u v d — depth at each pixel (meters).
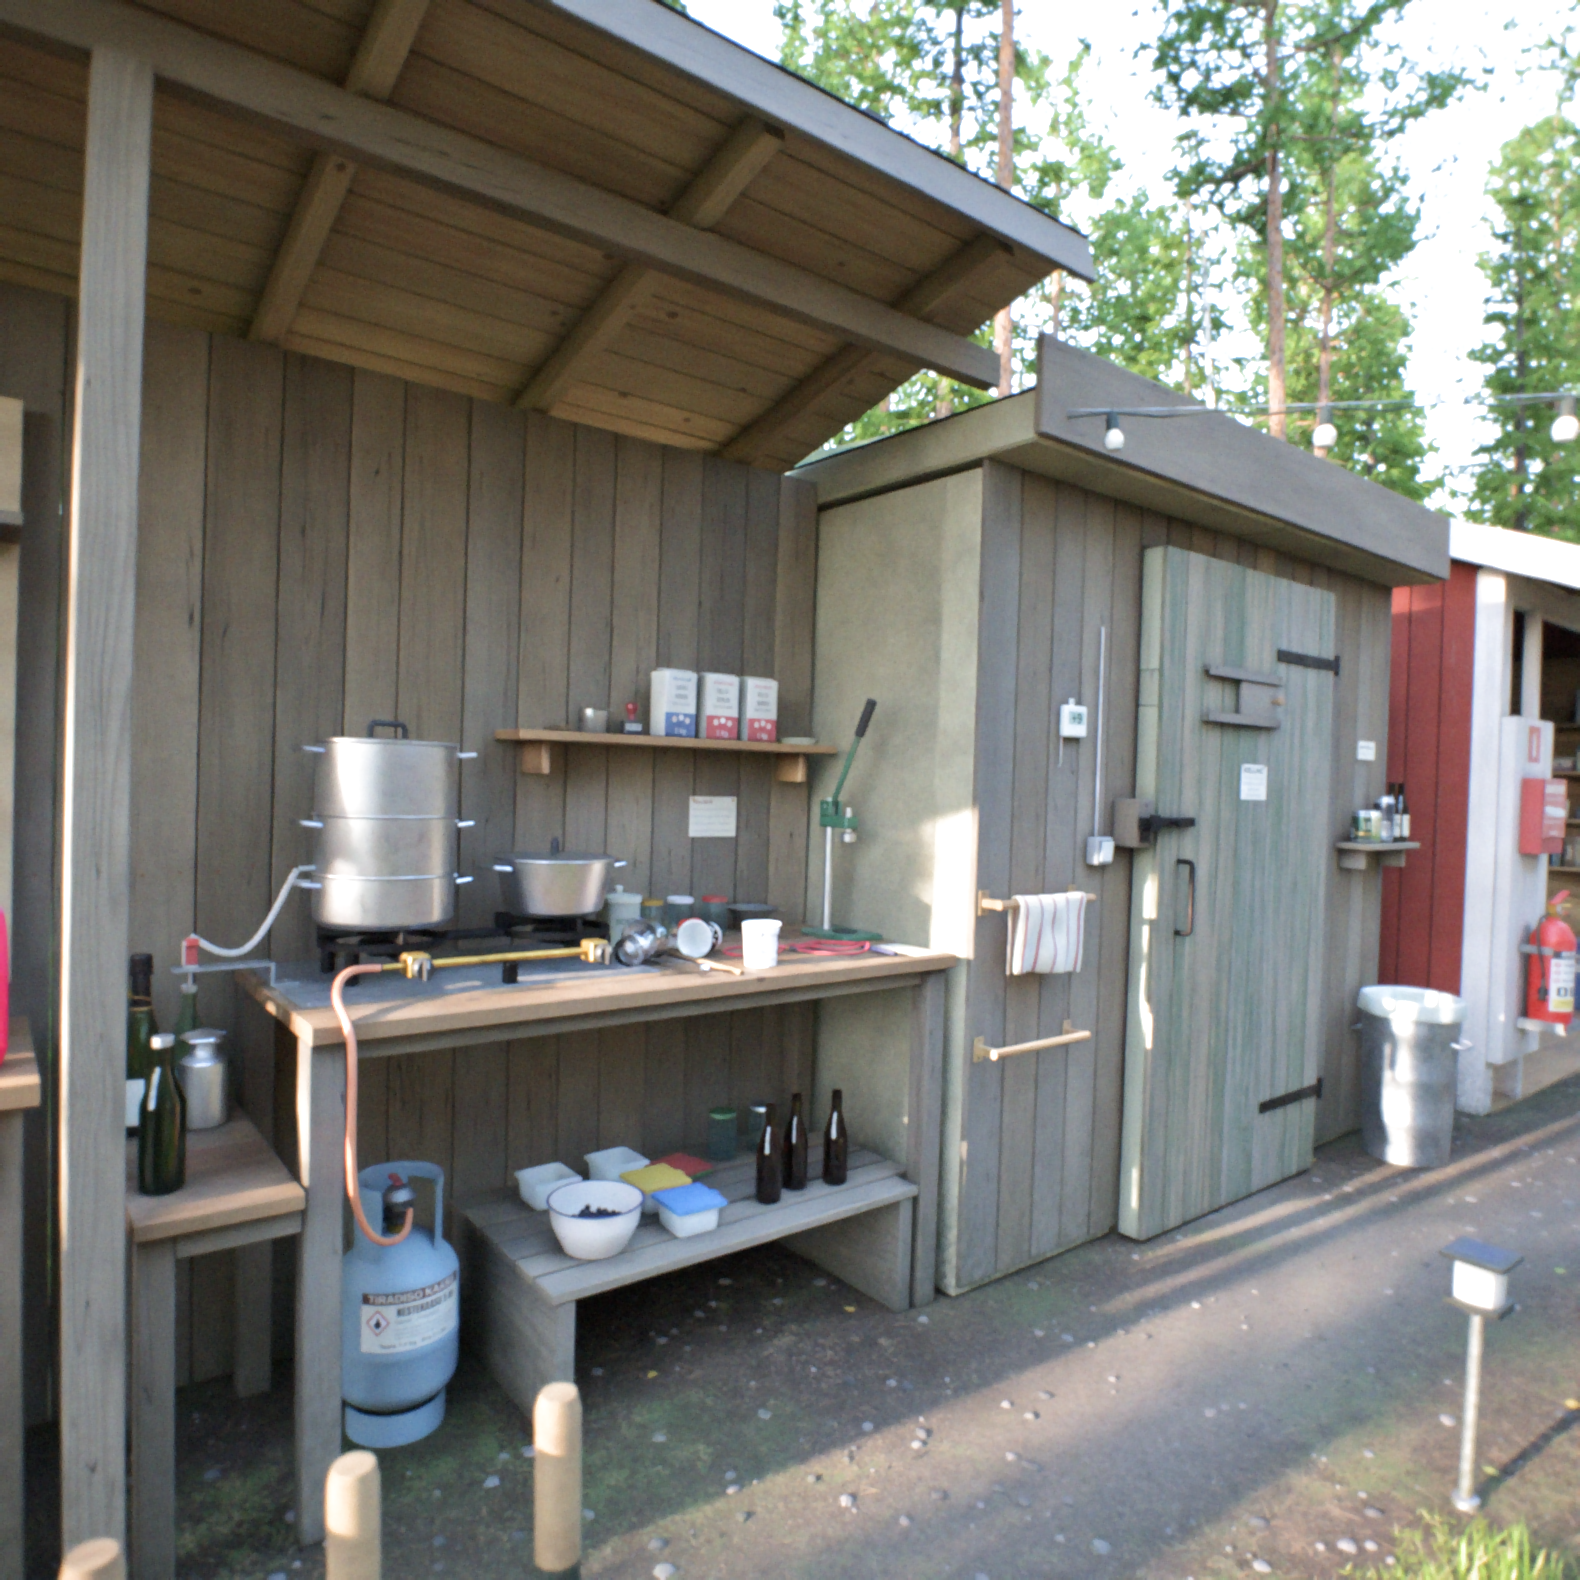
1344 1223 3.094
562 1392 0.631
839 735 2.957
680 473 2.731
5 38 1.343
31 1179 1.917
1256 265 20.145
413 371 2.399
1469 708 4.233
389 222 1.946
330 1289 1.687
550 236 2.037
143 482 1.994
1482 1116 4.168
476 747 2.419
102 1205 1.404
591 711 2.493
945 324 2.480
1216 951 3.096
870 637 2.862
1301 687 3.365
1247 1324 2.492
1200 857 3.025
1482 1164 3.618
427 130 1.644
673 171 1.915
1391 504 3.507
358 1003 1.803
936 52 13.446
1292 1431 2.067
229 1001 2.116
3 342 1.851
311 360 2.172
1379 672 3.900
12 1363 1.506
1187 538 3.079
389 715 2.296
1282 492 3.052
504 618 2.450
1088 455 2.525
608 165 1.881
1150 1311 2.534
